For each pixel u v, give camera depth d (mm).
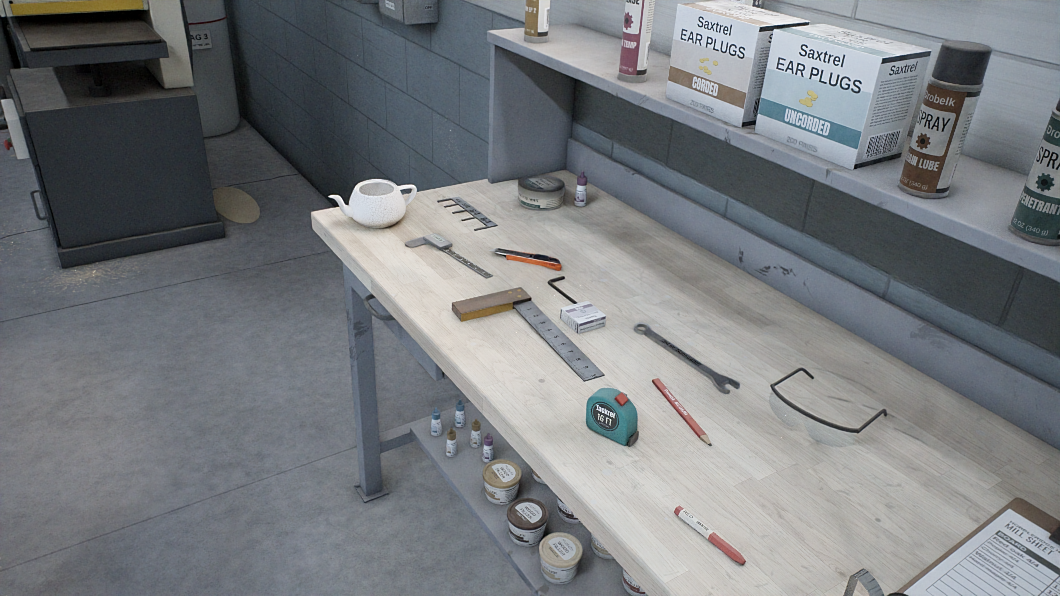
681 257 1782
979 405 1353
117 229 3446
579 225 1903
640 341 1474
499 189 2072
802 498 1138
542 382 1349
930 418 1315
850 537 1078
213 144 4749
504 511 2012
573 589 1814
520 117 2059
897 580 1019
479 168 2669
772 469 1188
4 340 2910
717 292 1650
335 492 2326
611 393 1212
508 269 1693
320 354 2927
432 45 2744
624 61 1561
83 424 2534
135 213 3457
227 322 3083
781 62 1256
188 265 3458
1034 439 1281
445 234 1825
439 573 2091
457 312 1509
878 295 1485
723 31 1336
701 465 1188
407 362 2909
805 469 1192
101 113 3218
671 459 1196
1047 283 1230
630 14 1516
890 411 1326
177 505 2255
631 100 1537
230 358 2878
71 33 3071
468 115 2646
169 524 2194
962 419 1317
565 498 1159
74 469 2360
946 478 1190
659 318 1549
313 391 2734
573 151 2165
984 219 1057
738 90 1337
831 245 1547
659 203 1918
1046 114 1176
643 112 1913
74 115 3170
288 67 4147
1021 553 1065
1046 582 1025
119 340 2944
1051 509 1145
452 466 2145
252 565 2086
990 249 1023
